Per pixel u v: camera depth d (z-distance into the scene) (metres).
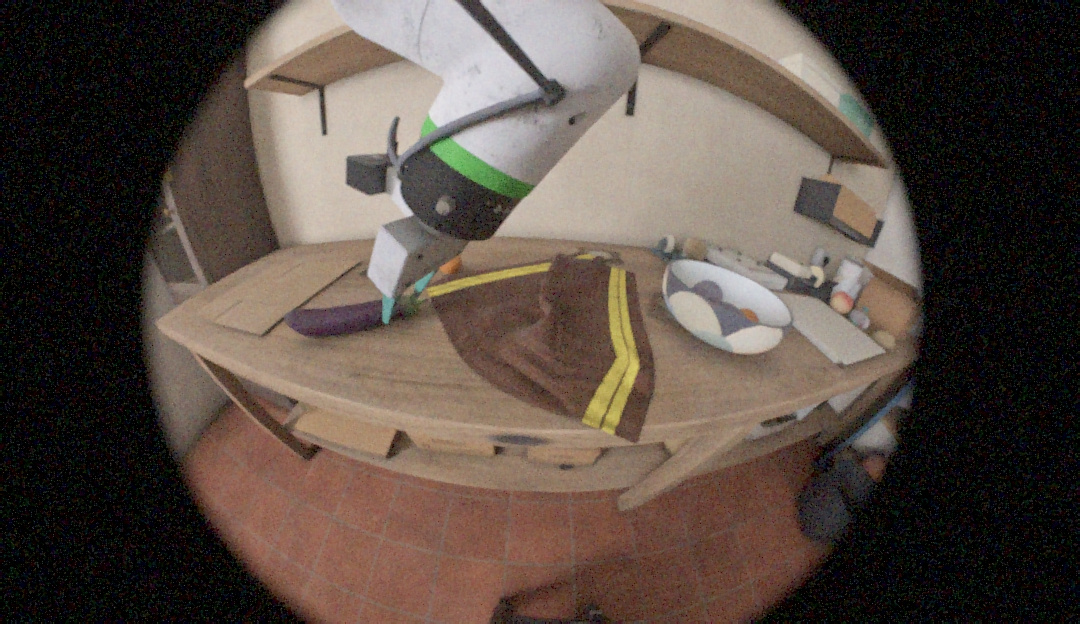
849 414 0.574
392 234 0.154
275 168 0.527
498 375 0.239
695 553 0.497
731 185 0.565
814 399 0.195
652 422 0.191
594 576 0.493
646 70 0.416
